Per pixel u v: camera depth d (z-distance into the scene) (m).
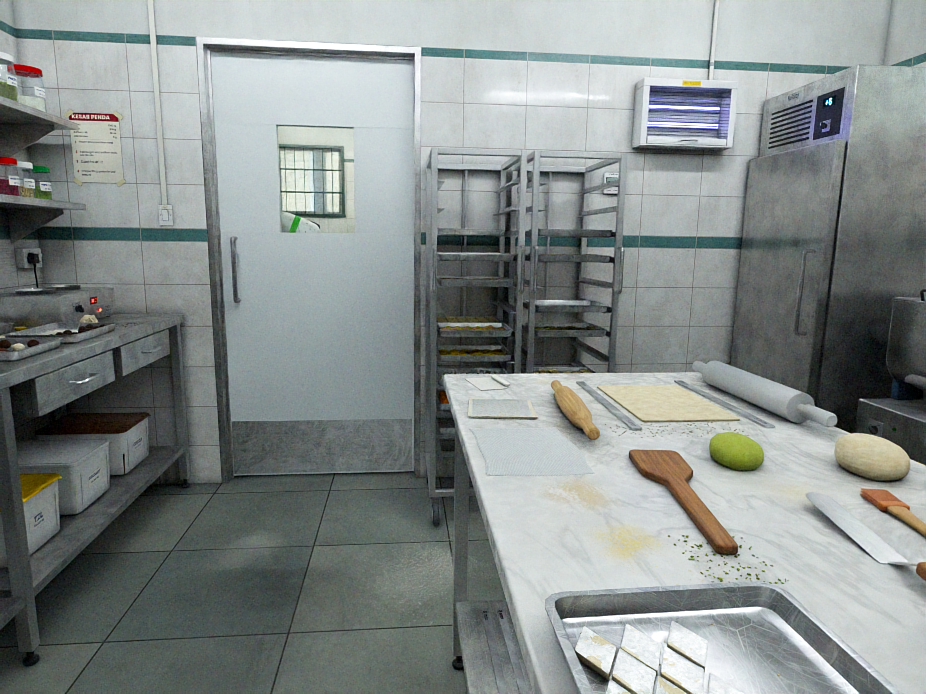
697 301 3.113
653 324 3.112
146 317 2.720
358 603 2.044
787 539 0.742
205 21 2.663
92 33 2.628
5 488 1.628
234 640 1.847
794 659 0.521
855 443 0.957
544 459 1.004
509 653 1.467
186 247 2.821
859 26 2.948
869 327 2.538
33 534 1.909
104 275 2.808
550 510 0.814
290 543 2.441
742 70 2.930
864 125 2.383
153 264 2.820
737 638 0.548
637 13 2.835
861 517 0.806
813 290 2.521
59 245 2.766
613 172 2.955
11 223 2.544
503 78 2.828
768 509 0.826
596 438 1.066
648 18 2.844
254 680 1.681
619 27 2.839
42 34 2.610
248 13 2.674
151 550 2.371
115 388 2.903
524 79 2.838
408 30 2.751
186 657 1.769
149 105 2.700
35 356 1.805
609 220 2.995
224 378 2.987
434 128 2.837
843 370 2.561
